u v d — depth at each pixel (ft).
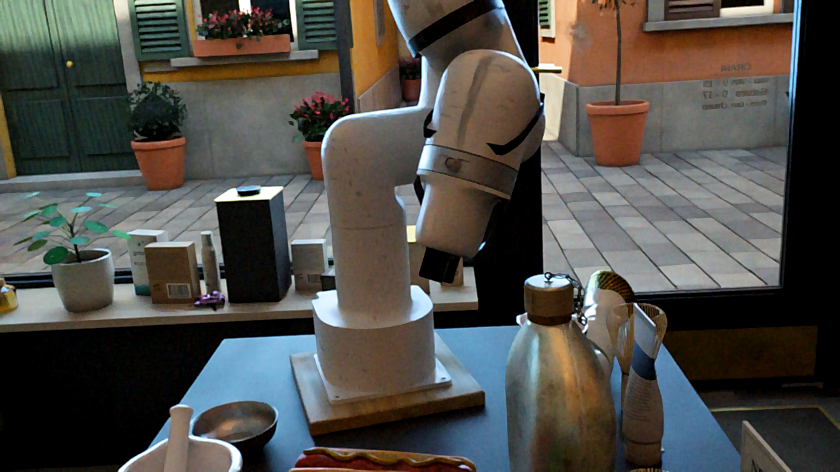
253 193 7.152
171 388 7.372
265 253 7.160
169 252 7.295
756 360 8.202
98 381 7.381
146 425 7.480
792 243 7.872
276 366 3.100
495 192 1.979
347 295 2.687
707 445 2.346
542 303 1.825
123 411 7.450
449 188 1.961
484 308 8.105
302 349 3.251
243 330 7.198
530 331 1.866
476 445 2.426
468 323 7.109
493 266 7.985
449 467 2.041
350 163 2.538
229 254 7.192
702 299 8.054
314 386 2.782
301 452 2.451
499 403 2.683
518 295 8.108
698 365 8.238
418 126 2.642
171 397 7.396
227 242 7.163
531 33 7.429
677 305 8.079
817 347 8.147
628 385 2.253
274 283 7.229
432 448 2.425
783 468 1.536
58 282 7.267
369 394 2.657
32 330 7.190
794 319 8.077
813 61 7.412
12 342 7.306
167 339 7.245
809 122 7.559
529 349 1.865
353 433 2.546
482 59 1.975
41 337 7.283
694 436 2.400
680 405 2.593
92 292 7.318
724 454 2.294
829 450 7.055
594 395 1.766
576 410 1.747
